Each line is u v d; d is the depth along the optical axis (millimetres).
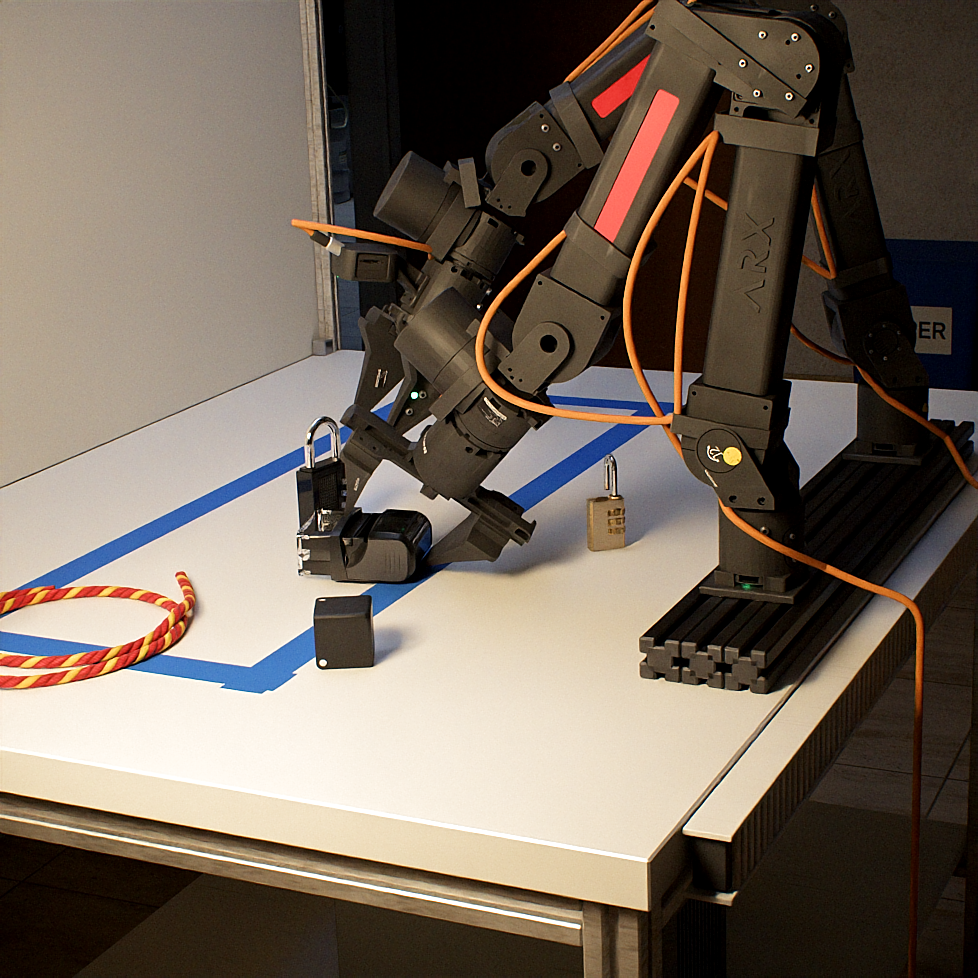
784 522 1422
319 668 1418
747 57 1315
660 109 1367
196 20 2127
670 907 1194
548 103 1683
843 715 1363
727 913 2070
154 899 2641
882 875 2136
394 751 1278
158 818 1268
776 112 1363
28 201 1902
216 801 1244
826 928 2032
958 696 3191
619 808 1186
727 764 1241
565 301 1425
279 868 1251
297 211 2348
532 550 1659
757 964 1970
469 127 4922
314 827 1216
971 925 2236
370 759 1268
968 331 4531
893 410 1745
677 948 1773
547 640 1458
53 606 1571
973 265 4479
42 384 1946
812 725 1300
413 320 1472
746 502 1406
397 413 1666
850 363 1764
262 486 1873
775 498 1401
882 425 1752
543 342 1452
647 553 1640
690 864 1234
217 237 2200
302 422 2099
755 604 1424
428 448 1523
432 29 4887
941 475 1778
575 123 1650
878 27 4703
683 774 1228
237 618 1528
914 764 1451
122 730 1328
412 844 1188
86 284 1995
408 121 4977
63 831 1319
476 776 1237
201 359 2193
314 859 1236
